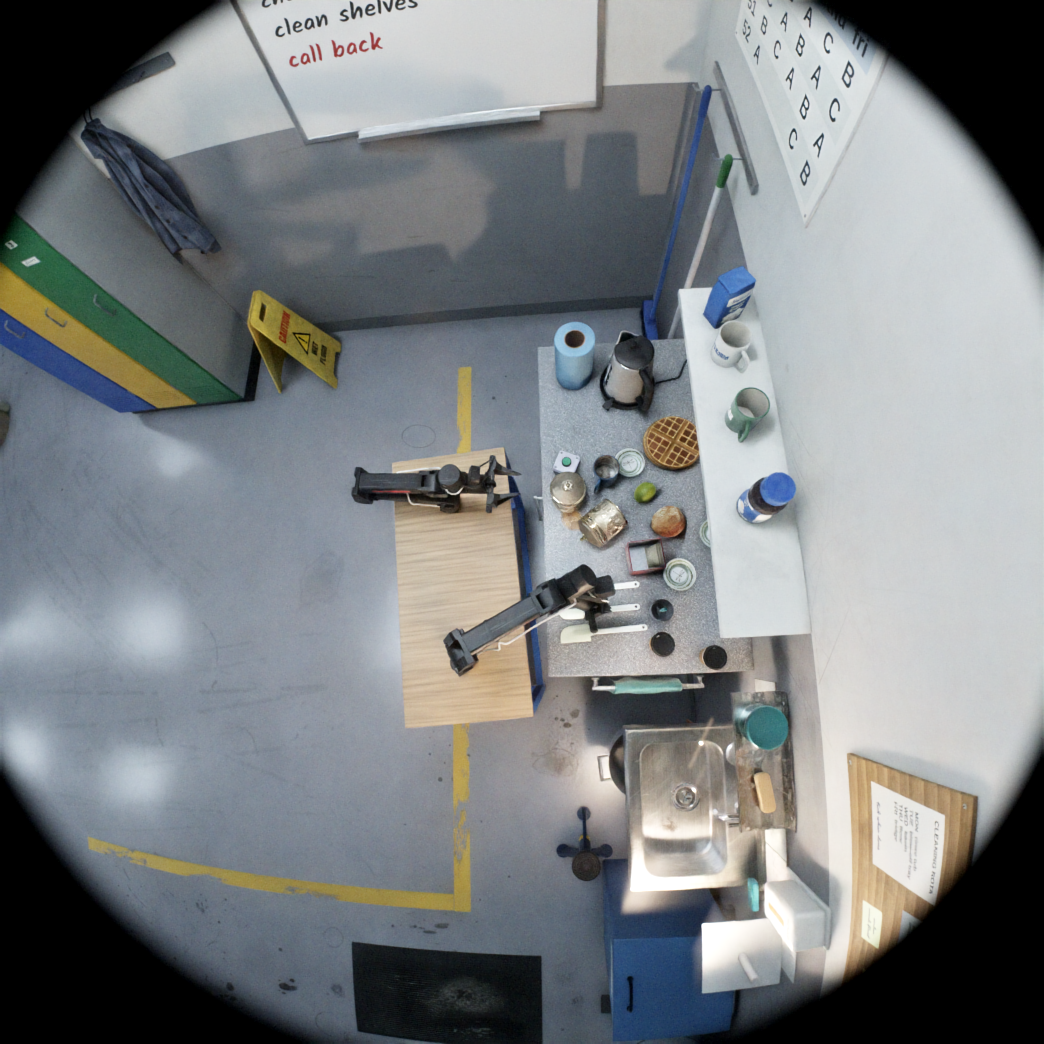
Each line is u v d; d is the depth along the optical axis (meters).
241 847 2.241
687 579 1.497
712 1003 1.353
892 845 0.710
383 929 2.091
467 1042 1.906
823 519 1.008
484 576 1.625
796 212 1.013
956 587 0.625
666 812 1.491
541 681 2.195
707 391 1.234
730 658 1.434
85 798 2.364
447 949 2.045
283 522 2.664
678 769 1.521
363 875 2.165
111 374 2.409
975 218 0.522
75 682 2.545
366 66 1.473
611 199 2.066
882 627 0.804
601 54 1.454
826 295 0.932
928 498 0.682
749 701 1.233
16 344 2.050
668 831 1.475
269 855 2.222
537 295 2.685
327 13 1.284
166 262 2.151
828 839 0.956
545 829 2.152
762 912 1.288
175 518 2.740
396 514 1.712
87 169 1.634
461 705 1.528
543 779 2.210
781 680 1.235
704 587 1.495
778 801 1.162
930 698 0.673
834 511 0.962
